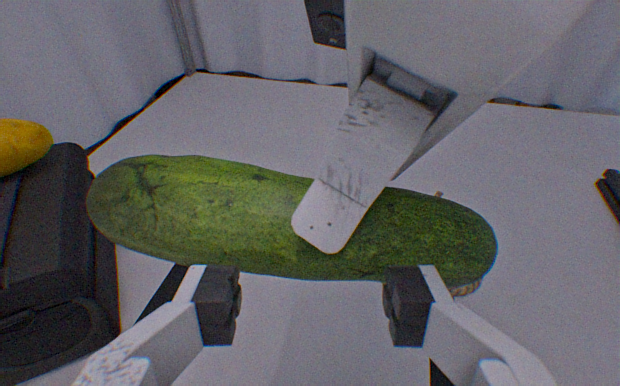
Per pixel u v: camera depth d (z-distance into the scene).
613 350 0.396
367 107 0.086
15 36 0.555
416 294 0.087
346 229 0.094
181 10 0.929
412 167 0.661
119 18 0.753
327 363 0.389
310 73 0.954
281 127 0.779
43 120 0.638
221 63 1.001
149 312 0.439
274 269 0.115
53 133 0.662
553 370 0.380
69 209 0.361
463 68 0.056
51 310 0.325
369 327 0.421
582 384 0.369
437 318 0.083
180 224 0.108
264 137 0.748
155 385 0.071
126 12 0.777
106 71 0.742
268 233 0.109
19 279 0.292
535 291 0.455
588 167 0.653
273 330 0.419
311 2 0.164
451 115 0.075
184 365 0.087
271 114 0.824
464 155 0.688
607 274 0.473
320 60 0.900
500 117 0.799
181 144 0.732
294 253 0.110
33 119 0.618
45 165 0.412
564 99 0.823
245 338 0.412
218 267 0.098
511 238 0.524
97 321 0.361
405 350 0.399
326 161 0.092
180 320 0.082
